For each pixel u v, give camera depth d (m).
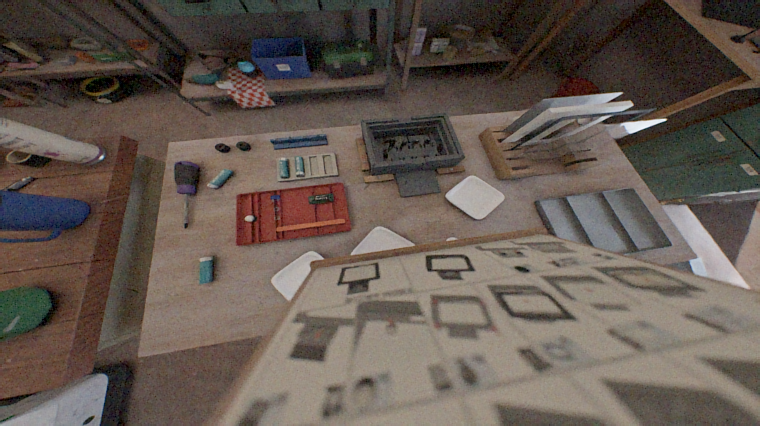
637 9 1.229
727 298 0.128
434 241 0.347
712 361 0.092
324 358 0.119
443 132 0.376
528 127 0.327
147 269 0.356
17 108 1.398
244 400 0.100
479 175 0.394
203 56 1.348
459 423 0.080
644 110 0.277
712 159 0.977
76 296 0.264
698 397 0.079
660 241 0.359
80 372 0.249
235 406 0.097
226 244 0.331
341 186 0.369
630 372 0.091
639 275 0.164
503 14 1.444
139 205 0.365
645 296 0.139
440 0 1.296
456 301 0.158
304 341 0.134
